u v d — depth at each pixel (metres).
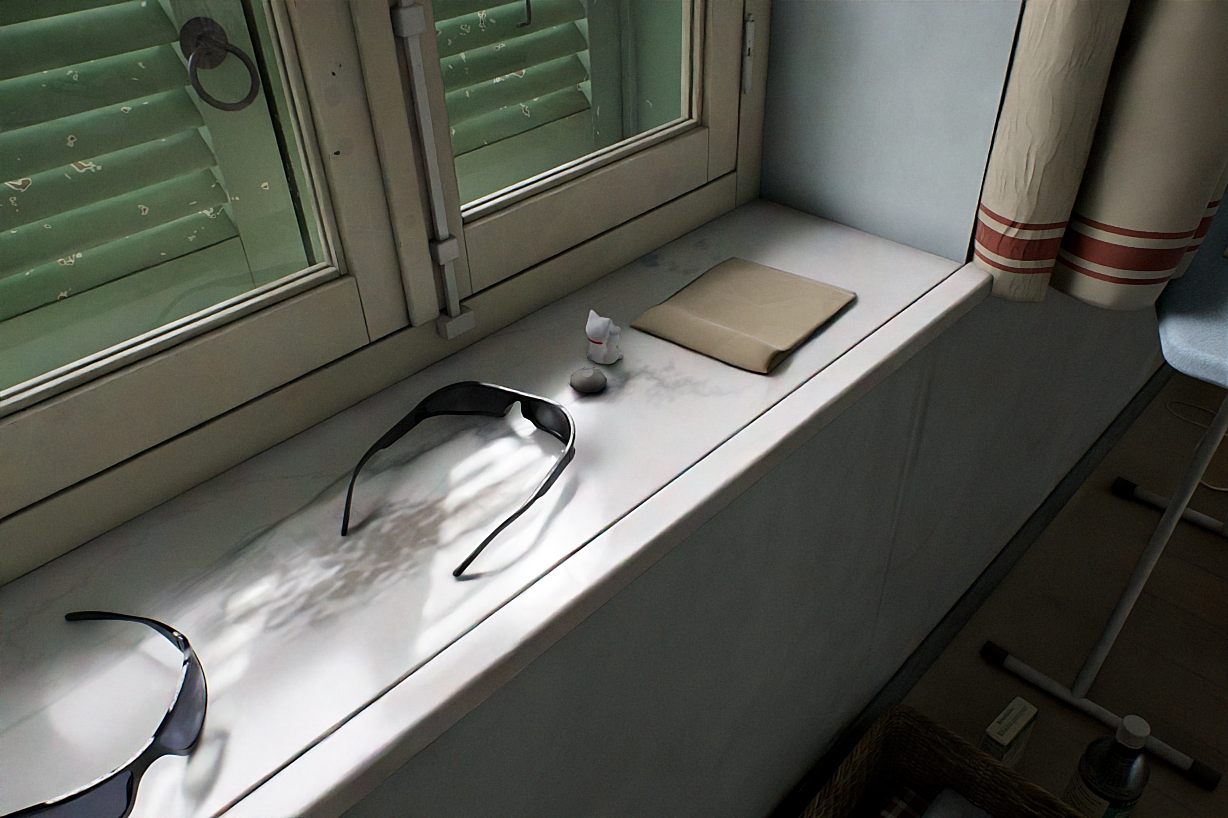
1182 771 1.438
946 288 0.930
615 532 0.662
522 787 0.732
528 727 0.701
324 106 0.667
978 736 1.499
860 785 1.363
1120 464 2.030
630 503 0.686
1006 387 1.278
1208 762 1.449
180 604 0.619
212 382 0.692
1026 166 0.870
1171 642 1.638
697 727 0.952
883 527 1.132
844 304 0.899
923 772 1.383
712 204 1.063
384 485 0.712
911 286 0.936
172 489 0.703
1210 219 0.919
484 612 0.605
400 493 0.704
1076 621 1.683
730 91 1.003
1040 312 1.252
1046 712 1.531
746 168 1.083
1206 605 1.703
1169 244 0.865
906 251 0.998
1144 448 2.071
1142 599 1.719
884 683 1.451
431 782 0.635
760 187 1.120
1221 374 0.849
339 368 0.771
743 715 1.038
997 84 0.864
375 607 0.612
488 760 0.678
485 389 0.768
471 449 0.745
